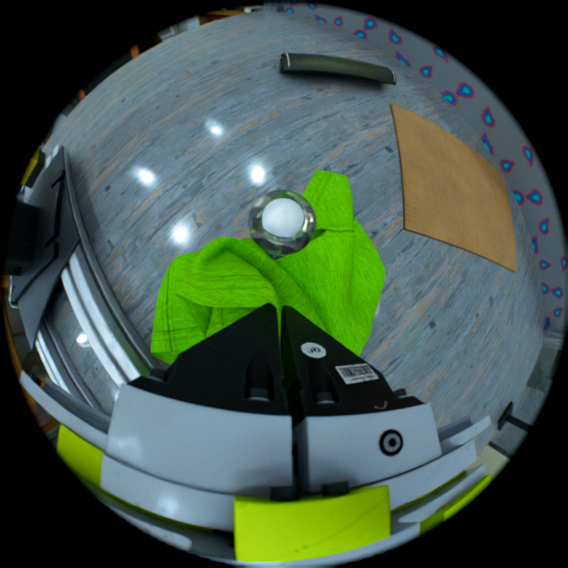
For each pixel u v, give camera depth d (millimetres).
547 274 213
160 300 181
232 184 200
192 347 63
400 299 210
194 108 196
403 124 210
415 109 217
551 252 179
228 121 199
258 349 70
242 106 200
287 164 203
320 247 174
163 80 191
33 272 126
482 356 222
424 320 212
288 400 69
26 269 123
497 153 212
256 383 60
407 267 211
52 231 129
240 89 200
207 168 198
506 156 193
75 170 182
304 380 60
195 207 197
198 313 166
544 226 178
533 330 240
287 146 203
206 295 127
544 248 201
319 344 80
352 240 181
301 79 205
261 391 52
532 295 238
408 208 208
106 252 190
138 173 192
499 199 224
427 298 213
